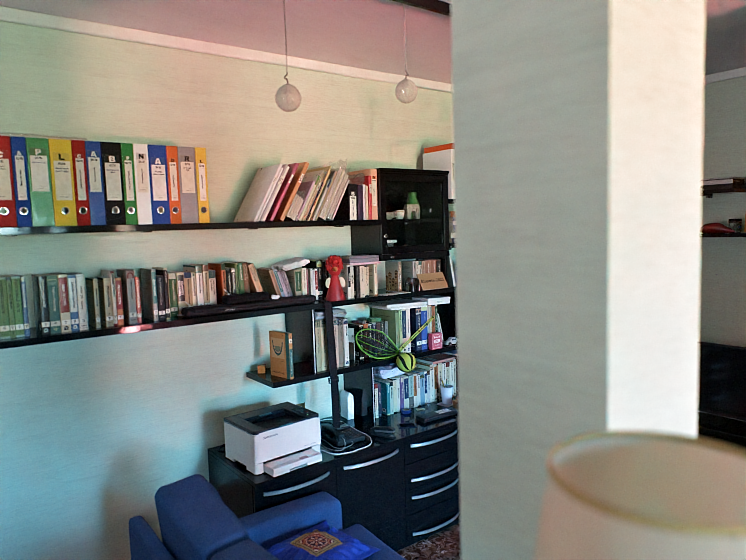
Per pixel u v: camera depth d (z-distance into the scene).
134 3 2.462
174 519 2.010
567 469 0.761
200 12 2.586
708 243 4.106
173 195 2.644
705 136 4.066
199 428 3.082
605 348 0.883
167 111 2.896
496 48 1.002
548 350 0.966
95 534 2.795
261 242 3.243
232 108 3.100
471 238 1.083
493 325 1.057
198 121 2.993
